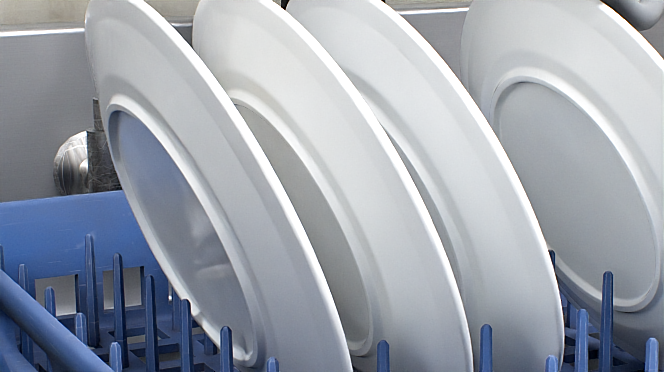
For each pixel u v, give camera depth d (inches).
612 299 35.14
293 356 29.29
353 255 29.45
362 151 28.02
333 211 29.26
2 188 44.44
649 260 33.73
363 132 27.78
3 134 44.18
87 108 45.15
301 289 27.68
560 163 35.22
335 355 28.15
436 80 29.40
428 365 30.10
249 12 29.97
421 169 30.62
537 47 33.72
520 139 36.40
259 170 26.88
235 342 32.22
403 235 28.15
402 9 49.31
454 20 50.11
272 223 27.31
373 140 27.63
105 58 31.01
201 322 33.61
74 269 40.65
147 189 32.59
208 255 30.69
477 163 29.33
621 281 35.35
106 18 30.58
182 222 31.27
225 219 28.32
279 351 29.53
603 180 33.84
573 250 36.73
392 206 28.00
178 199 30.65
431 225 27.58
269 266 27.96
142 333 41.36
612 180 33.49
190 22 46.15
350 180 28.53
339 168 28.64
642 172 32.21
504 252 29.92
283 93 29.38
